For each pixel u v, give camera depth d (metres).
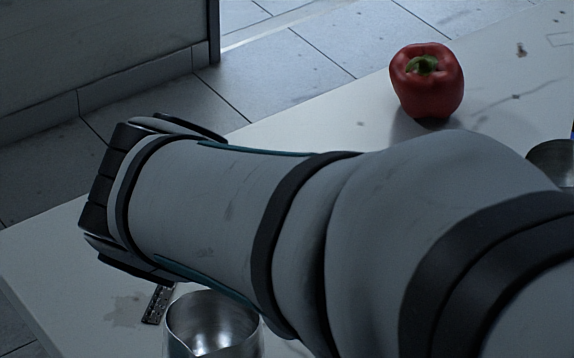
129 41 2.584
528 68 1.344
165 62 2.669
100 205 0.560
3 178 2.429
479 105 1.286
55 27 2.440
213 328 0.966
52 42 2.456
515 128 1.255
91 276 1.072
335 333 0.310
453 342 0.263
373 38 2.858
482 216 0.279
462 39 1.389
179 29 2.654
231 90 2.681
